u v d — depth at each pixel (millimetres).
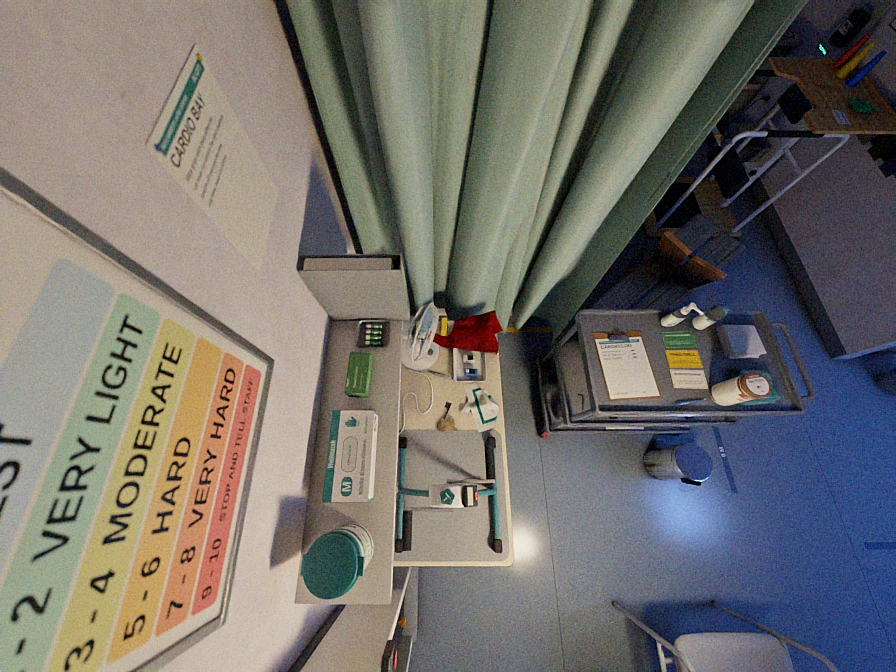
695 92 964
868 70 1976
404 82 710
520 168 916
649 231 2812
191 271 479
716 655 1432
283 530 761
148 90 405
